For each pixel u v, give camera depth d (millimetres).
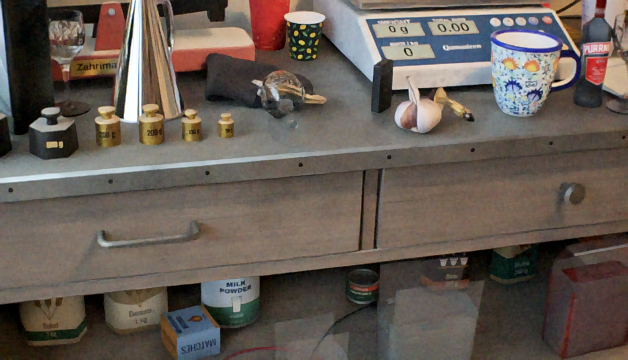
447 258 1655
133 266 1114
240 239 1136
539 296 1683
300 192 1131
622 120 1220
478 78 1295
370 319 1606
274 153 1091
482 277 1742
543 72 1175
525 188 1215
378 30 1303
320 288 1696
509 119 1211
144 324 1554
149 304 1543
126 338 1536
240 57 1316
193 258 1130
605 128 1194
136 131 1143
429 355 1512
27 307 1480
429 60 1279
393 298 1669
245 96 1229
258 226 1135
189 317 1504
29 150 1083
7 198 1021
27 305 1479
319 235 1163
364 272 1677
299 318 1605
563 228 1265
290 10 1570
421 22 1330
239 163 1076
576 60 1209
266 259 1157
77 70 1262
